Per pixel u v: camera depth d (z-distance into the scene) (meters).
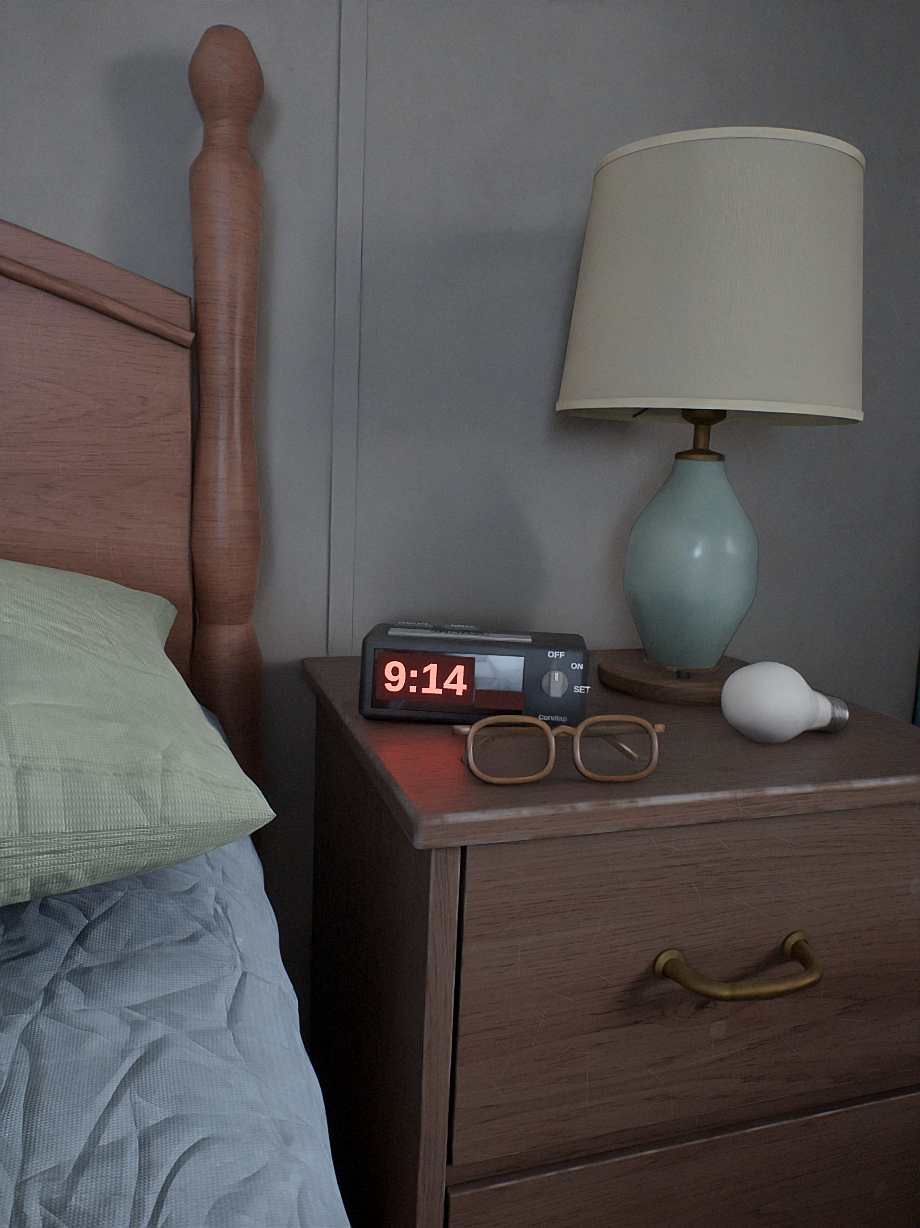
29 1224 0.238
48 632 0.392
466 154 0.859
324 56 0.806
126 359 0.742
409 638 0.667
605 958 0.566
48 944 0.367
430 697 0.663
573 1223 0.595
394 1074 0.606
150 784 0.334
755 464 1.017
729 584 0.760
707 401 0.667
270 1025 0.346
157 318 0.738
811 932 0.615
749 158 0.654
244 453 0.772
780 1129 0.638
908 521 1.097
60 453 0.739
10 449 0.727
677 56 0.906
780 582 1.055
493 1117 0.560
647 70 0.899
